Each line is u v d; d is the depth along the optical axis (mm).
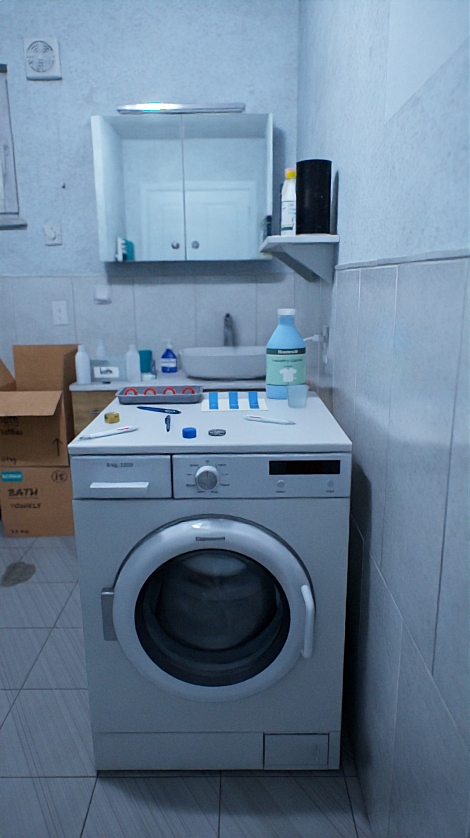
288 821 1250
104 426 1316
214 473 1158
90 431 1273
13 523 2637
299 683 1303
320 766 1359
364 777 1286
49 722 1539
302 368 1579
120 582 1204
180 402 1544
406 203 946
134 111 2416
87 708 1588
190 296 2759
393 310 1012
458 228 727
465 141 702
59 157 2620
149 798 1310
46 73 2502
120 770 1385
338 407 1567
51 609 2070
